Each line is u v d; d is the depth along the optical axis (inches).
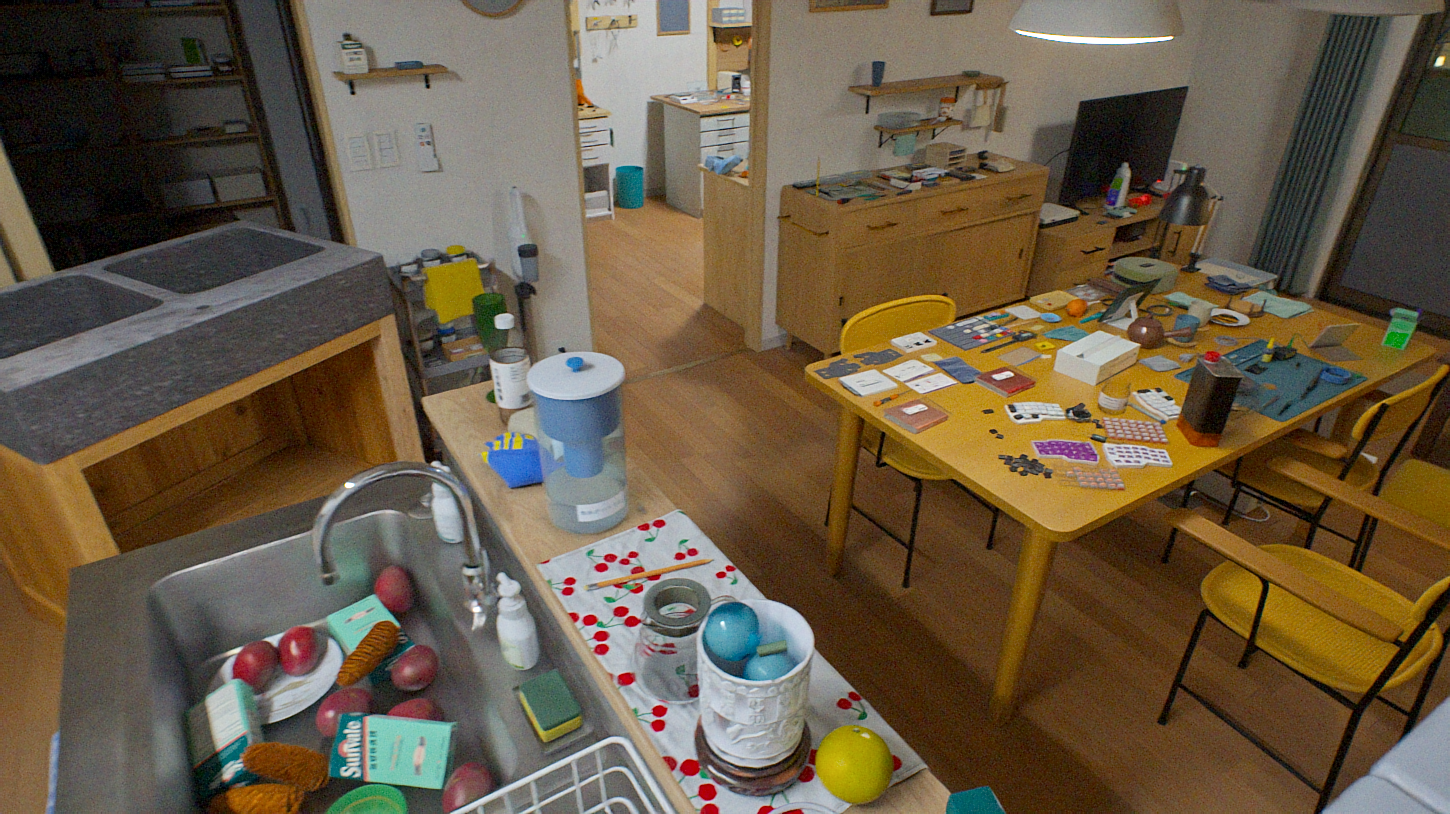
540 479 54.02
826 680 40.17
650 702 39.21
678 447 132.14
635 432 136.03
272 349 89.45
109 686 47.56
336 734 50.09
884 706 88.26
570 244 131.56
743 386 149.76
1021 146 176.22
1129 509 72.18
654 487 54.32
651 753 36.90
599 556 48.29
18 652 94.55
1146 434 80.56
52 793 45.09
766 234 150.93
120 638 50.56
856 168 155.32
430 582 57.02
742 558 108.92
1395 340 97.94
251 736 50.36
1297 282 183.96
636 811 39.88
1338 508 118.61
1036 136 177.32
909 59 150.94
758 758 33.87
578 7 219.82
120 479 104.43
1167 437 80.87
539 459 53.97
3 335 89.10
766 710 32.39
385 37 105.94
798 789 35.27
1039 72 169.63
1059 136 181.16
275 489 114.61
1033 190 159.54
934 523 115.41
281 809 47.51
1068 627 98.29
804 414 141.19
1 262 93.96
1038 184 159.56
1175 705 88.45
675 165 239.41
